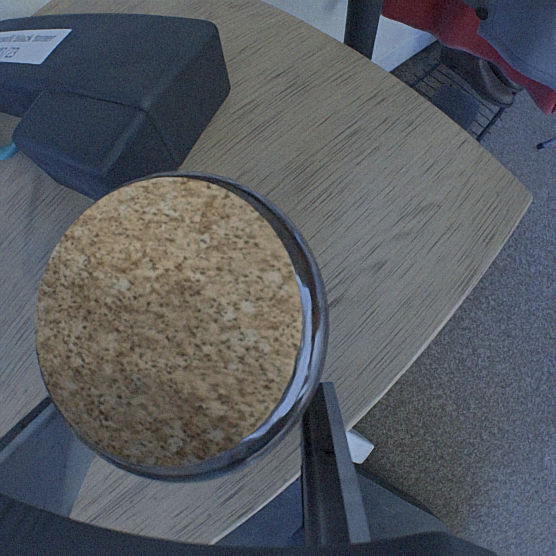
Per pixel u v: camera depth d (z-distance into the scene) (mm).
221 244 75
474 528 730
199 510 139
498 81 906
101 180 128
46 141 127
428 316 158
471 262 163
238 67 198
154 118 137
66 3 242
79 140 126
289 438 147
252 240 75
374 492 634
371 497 632
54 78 136
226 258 74
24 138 130
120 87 129
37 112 133
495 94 909
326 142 182
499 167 176
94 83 132
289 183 176
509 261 916
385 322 158
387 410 835
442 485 774
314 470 61
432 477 783
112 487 141
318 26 676
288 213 172
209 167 180
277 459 145
